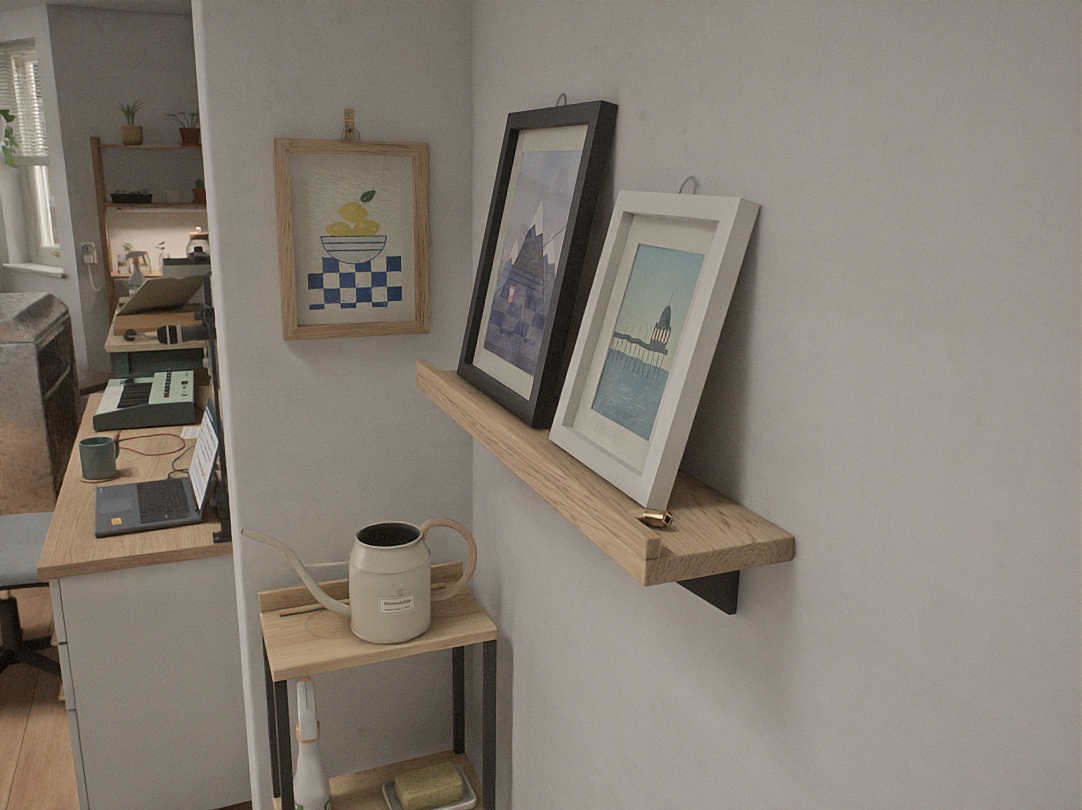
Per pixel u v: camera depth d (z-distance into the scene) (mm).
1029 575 464
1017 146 450
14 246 5672
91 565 1815
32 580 2394
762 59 632
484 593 1353
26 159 5395
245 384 1194
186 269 3989
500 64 1110
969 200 479
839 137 567
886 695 569
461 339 1298
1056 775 459
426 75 1187
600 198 885
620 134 836
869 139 543
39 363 3337
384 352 1258
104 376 4623
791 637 656
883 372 548
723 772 759
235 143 1117
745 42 649
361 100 1163
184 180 5340
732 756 744
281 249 1151
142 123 5181
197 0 1073
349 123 1162
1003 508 475
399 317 1247
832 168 575
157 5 4830
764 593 683
